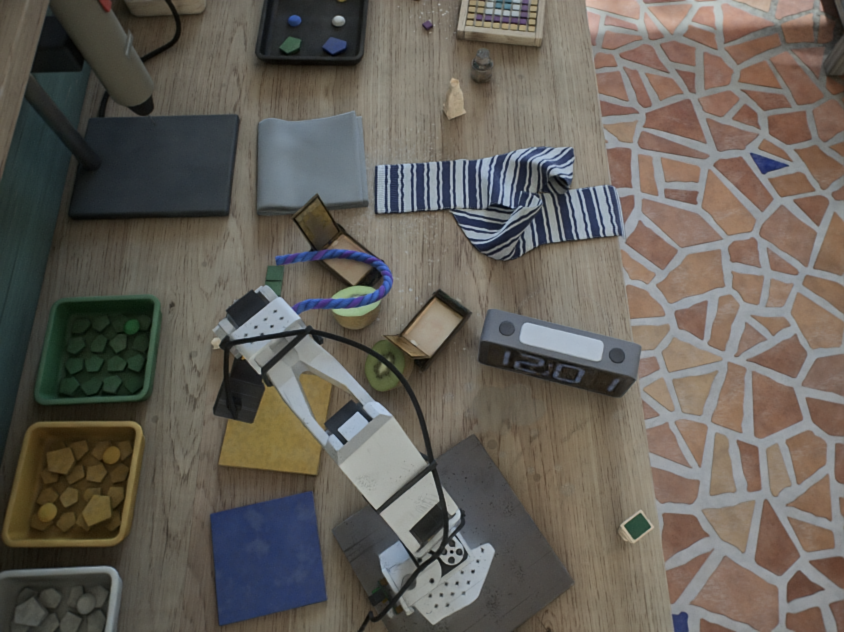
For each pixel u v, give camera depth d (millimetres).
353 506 715
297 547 693
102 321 786
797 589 1509
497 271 820
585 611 675
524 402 757
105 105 915
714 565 1530
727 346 1732
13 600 676
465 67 943
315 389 758
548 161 852
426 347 773
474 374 770
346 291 782
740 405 1671
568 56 949
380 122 907
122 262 829
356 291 782
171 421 752
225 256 831
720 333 1744
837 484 1597
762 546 1544
